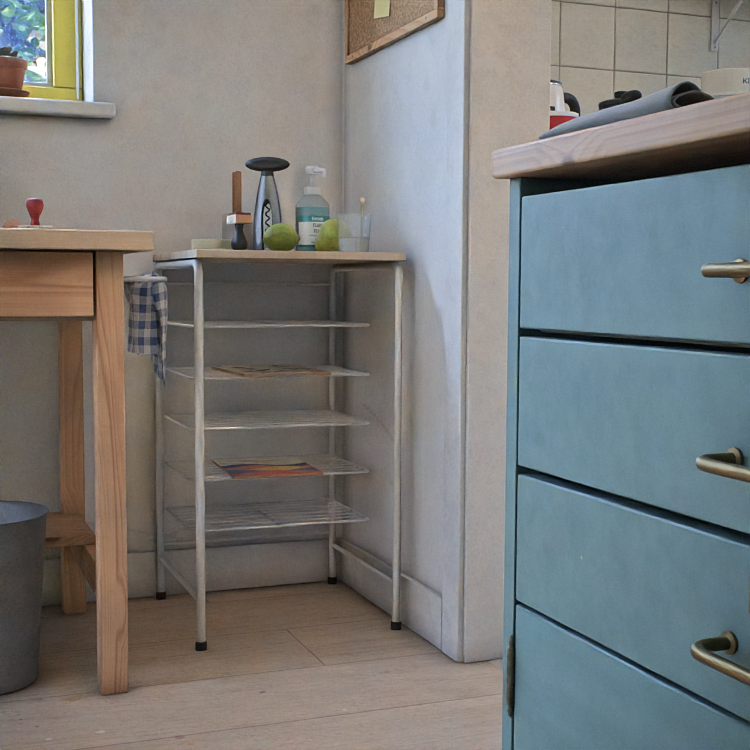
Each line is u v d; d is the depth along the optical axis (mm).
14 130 2437
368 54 2515
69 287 1900
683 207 719
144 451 2586
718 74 2647
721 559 693
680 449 728
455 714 1901
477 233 2097
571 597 855
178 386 2602
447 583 2189
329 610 2508
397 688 2023
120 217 2528
